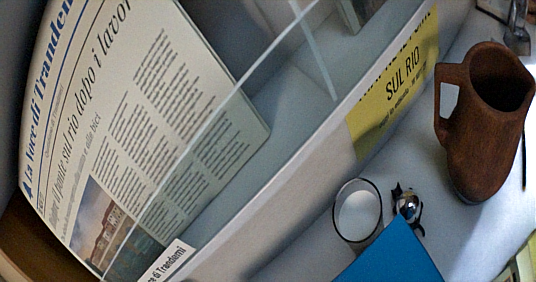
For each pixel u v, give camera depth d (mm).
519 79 65
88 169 139
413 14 114
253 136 162
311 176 309
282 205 319
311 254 349
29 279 100
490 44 101
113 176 148
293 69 192
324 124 134
